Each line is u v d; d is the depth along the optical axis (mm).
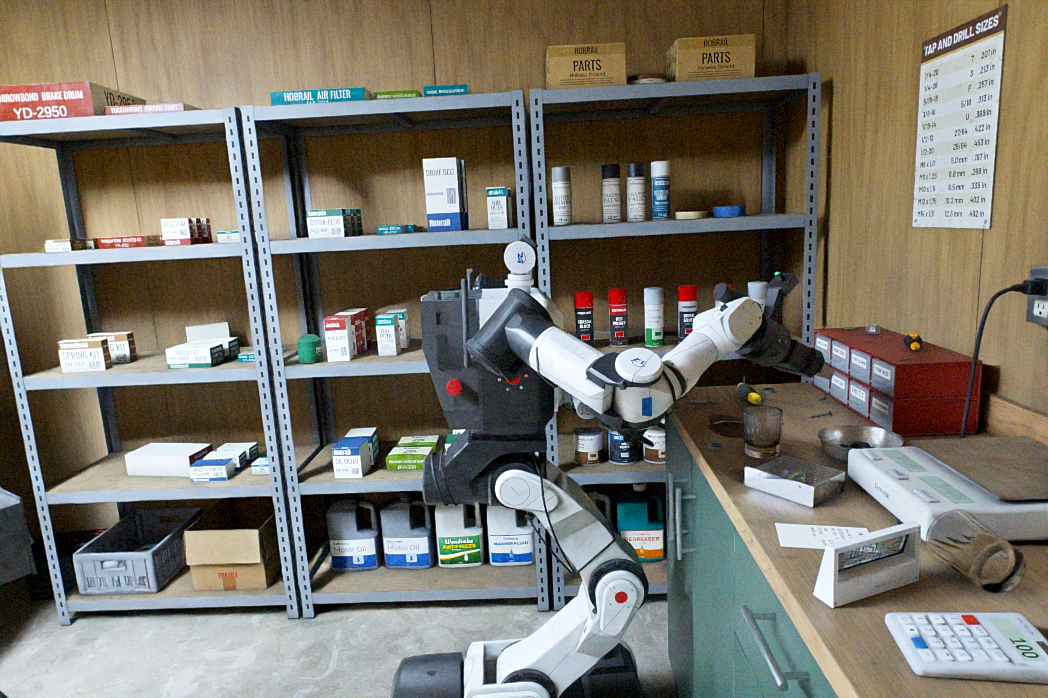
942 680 695
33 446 2399
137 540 2884
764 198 2600
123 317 2769
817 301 2330
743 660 1157
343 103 2153
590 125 2575
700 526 1466
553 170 2356
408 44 2540
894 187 1780
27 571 1426
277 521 2425
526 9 2505
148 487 2438
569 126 2578
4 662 2329
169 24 2552
